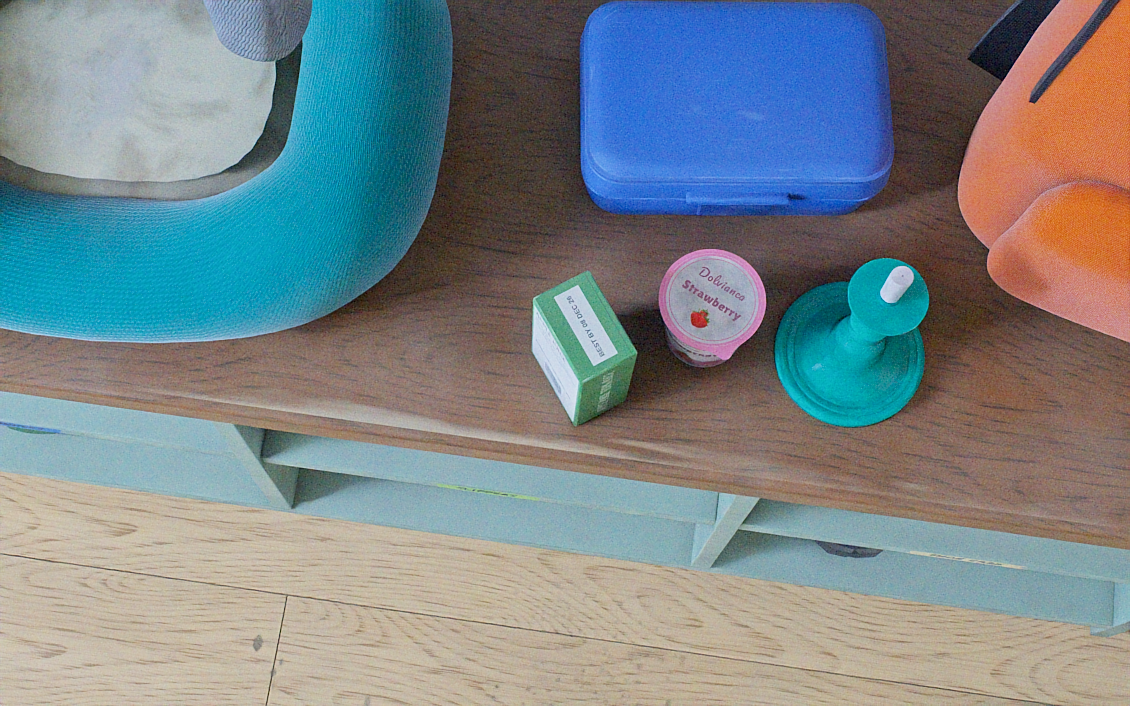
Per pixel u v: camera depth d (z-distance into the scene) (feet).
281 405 3.361
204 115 3.342
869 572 4.585
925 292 3.044
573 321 3.065
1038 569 4.003
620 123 3.313
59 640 4.684
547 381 3.388
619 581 4.768
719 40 3.379
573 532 4.607
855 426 3.350
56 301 3.217
